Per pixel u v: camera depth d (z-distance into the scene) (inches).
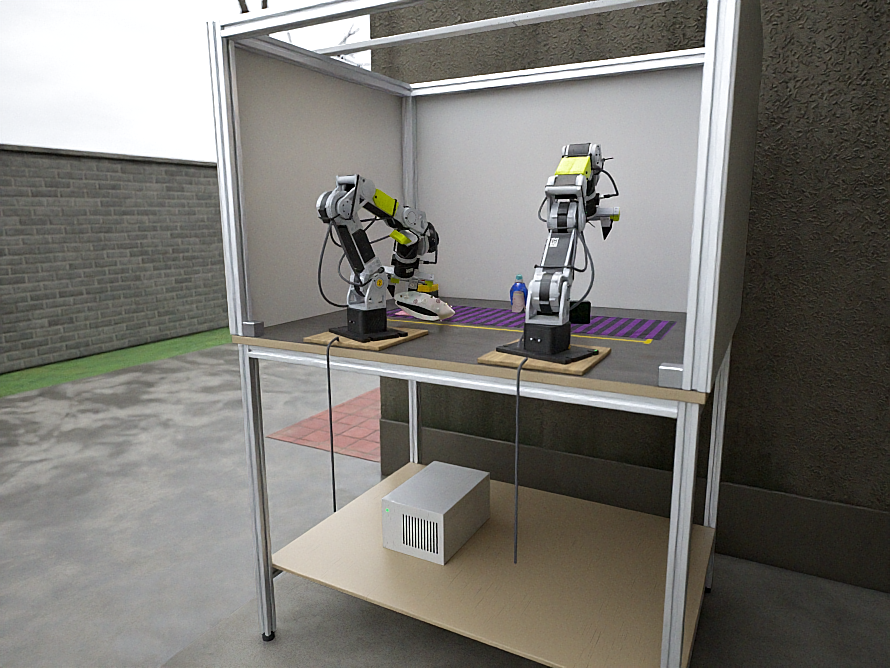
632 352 52.80
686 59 67.51
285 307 68.53
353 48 65.97
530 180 80.02
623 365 48.33
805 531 79.44
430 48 93.69
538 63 86.19
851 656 65.44
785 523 80.44
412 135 85.76
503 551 69.75
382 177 82.93
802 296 75.54
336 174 74.37
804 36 70.95
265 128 63.67
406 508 68.13
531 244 81.46
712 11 36.95
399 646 67.47
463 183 84.69
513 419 97.77
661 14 77.69
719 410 72.25
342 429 135.76
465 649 66.93
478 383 49.75
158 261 230.87
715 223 38.86
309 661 65.31
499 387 48.75
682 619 44.77
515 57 87.62
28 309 191.96
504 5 87.10
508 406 97.80
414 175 87.50
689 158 70.49
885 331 72.07
